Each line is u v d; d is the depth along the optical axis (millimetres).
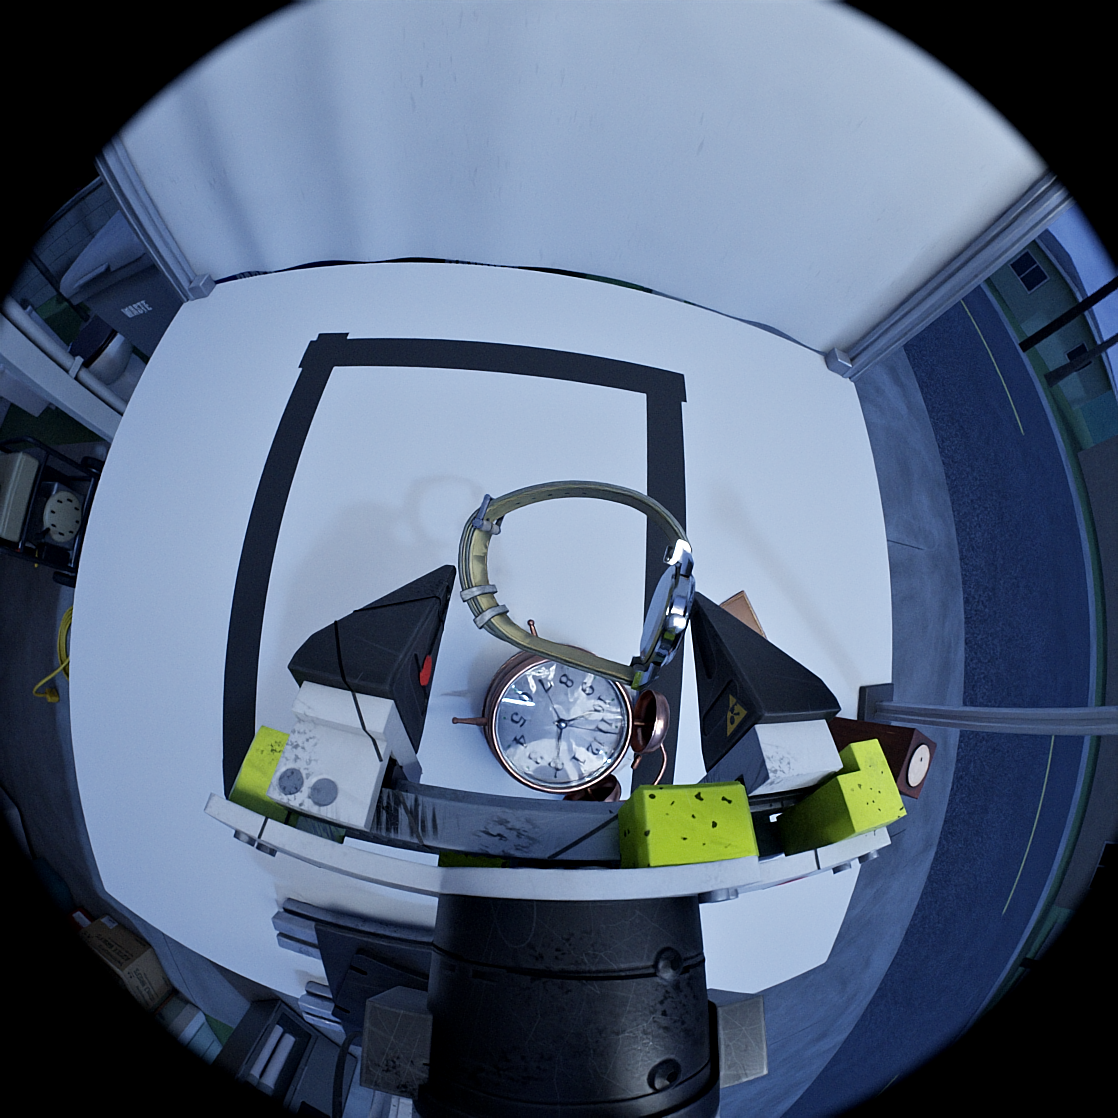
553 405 355
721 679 99
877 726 270
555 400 357
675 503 355
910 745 224
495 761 285
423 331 351
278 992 618
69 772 588
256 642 267
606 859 60
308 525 296
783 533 371
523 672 256
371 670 74
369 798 59
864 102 105
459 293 369
